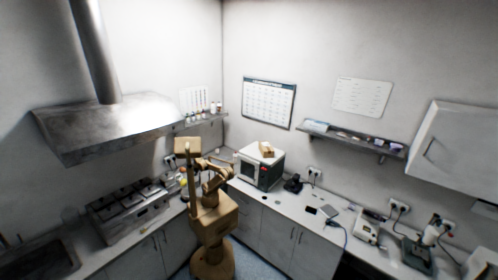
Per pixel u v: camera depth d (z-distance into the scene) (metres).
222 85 2.623
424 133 1.293
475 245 1.555
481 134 1.125
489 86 1.247
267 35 2.023
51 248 1.497
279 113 2.227
